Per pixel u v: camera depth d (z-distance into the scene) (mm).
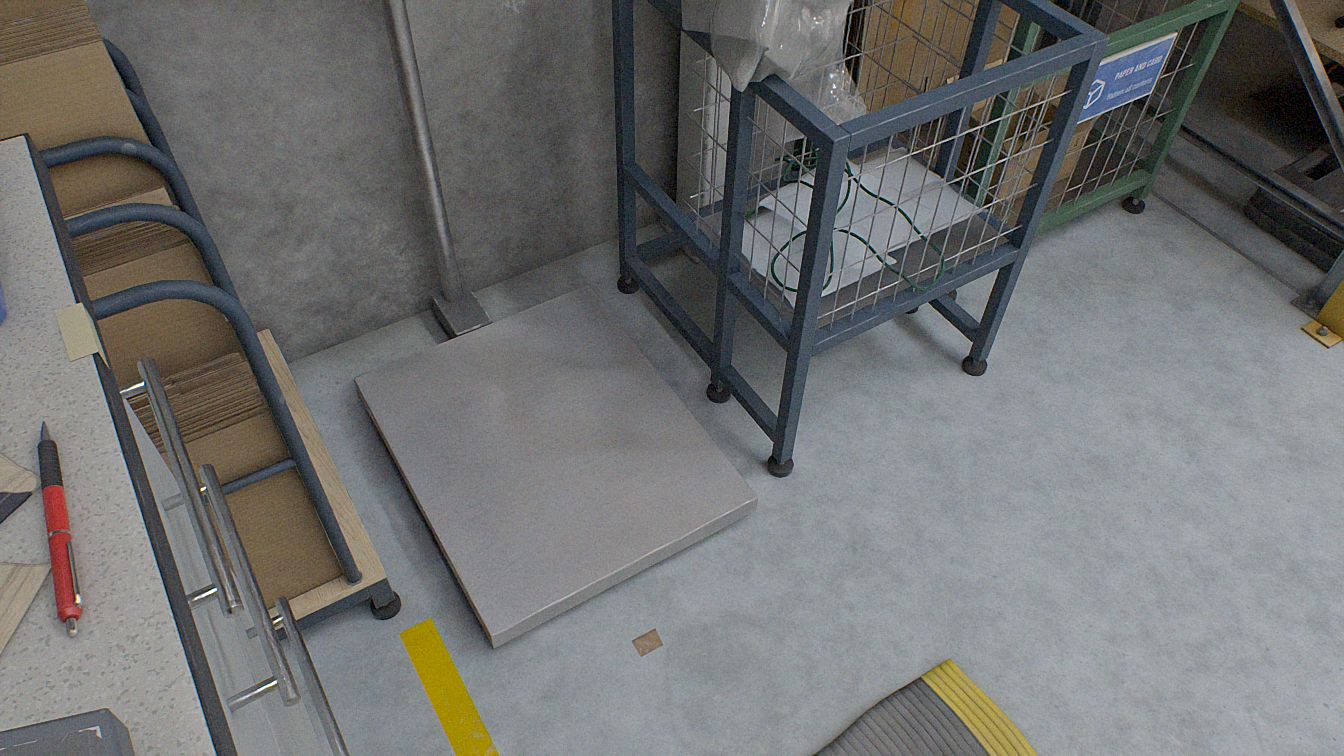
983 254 1555
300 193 1567
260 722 782
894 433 1697
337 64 1458
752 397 1634
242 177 1496
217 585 589
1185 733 1358
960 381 1778
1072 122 1394
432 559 1520
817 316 1373
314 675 918
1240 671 1419
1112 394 1763
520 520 1485
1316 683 1409
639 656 1420
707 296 1913
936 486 1625
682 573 1510
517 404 1635
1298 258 2013
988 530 1570
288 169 1528
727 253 1481
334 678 1391
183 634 466
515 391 1653
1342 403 1757
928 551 1543
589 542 1462
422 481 1530
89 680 450
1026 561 1534
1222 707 1383
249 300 1648
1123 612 1478
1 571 484
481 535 1467
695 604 1476
